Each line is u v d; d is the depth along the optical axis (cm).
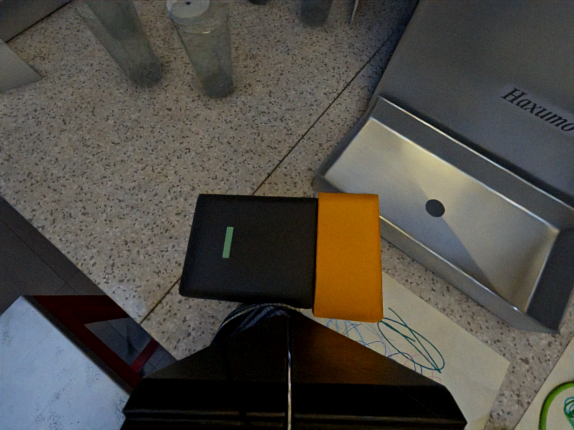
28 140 36.5
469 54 25.6
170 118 38.3
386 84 33.7
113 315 50.1
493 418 27.3
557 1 19.5
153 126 37.8
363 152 36.5
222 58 42.3
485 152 32.5
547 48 21.8
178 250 32.1
